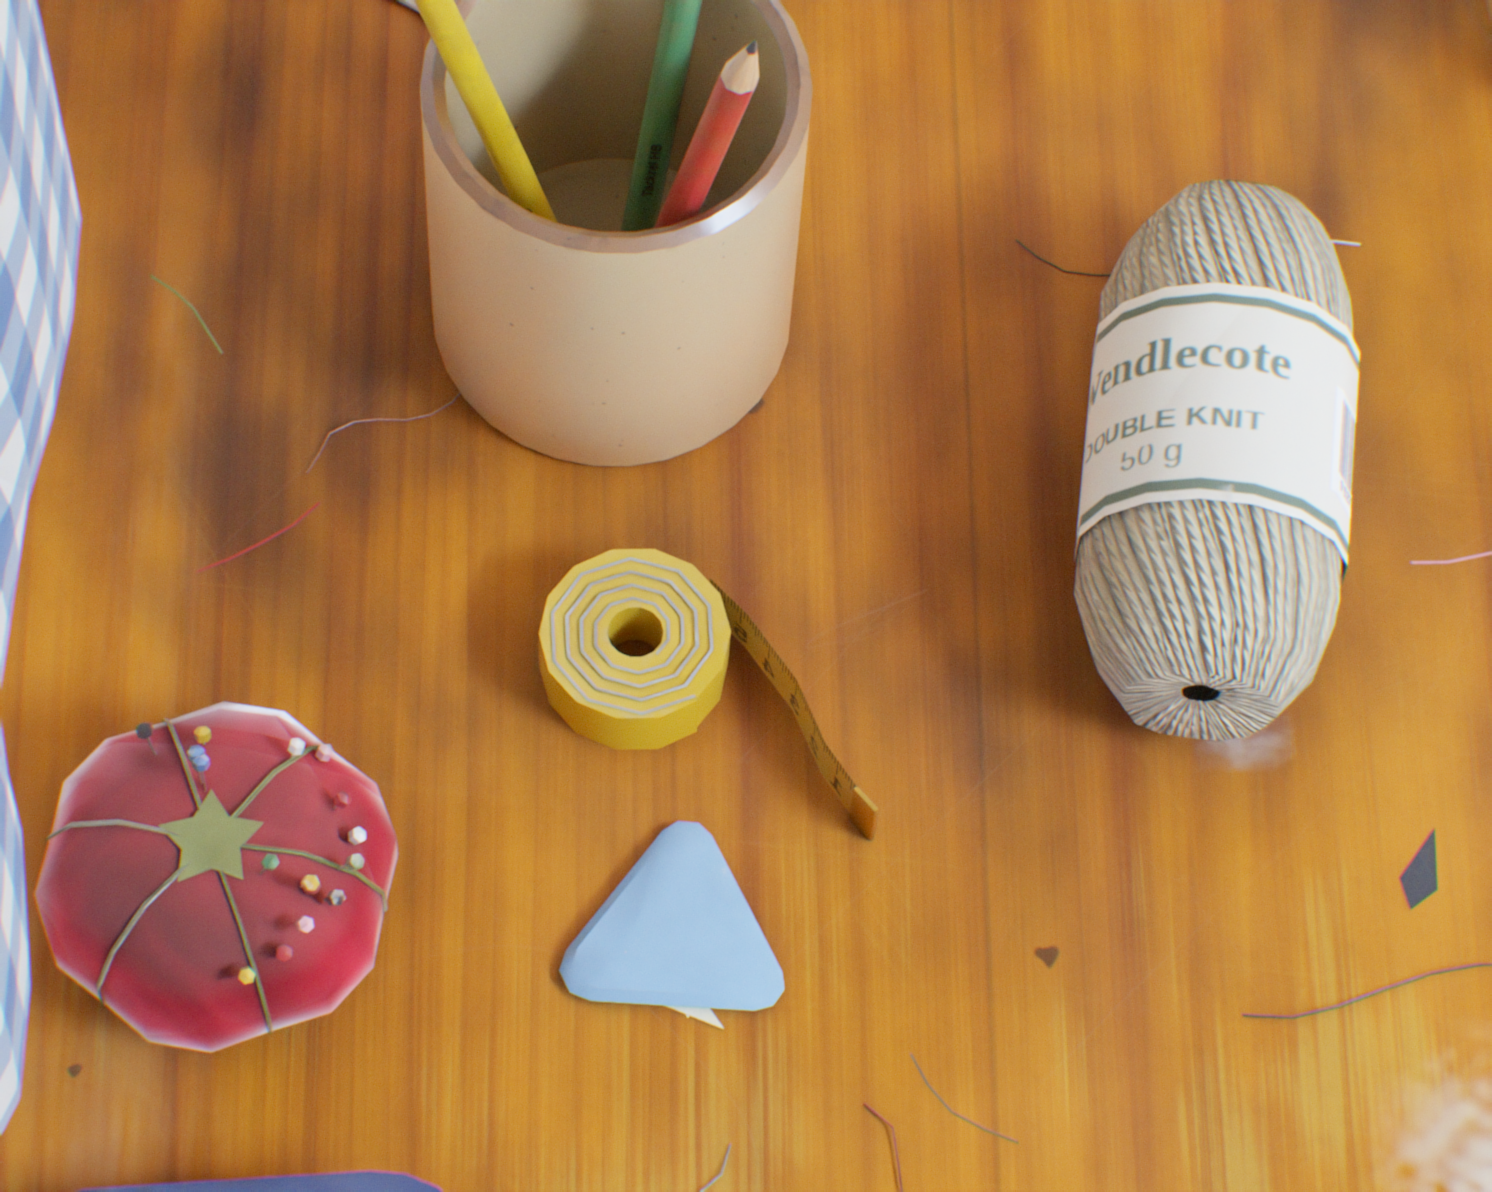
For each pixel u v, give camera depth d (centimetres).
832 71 98.0
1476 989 88.5
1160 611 87.0
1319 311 89.9
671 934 87.9
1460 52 98.9
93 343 94.2
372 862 85.6
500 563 92.1
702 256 85.8
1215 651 86.7
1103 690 91.2
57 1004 87.2
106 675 90.6
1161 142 97.5
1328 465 88.8
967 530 92.9
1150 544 87.4
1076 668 91.5
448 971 87.9
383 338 94.5
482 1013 87.5
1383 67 98.6
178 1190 83.3
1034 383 94.6
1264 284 89.8
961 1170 86.3
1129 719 91.0
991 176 96.9
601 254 84.9
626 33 91.1
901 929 88.6
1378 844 89.9
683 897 88.3
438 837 89.2
